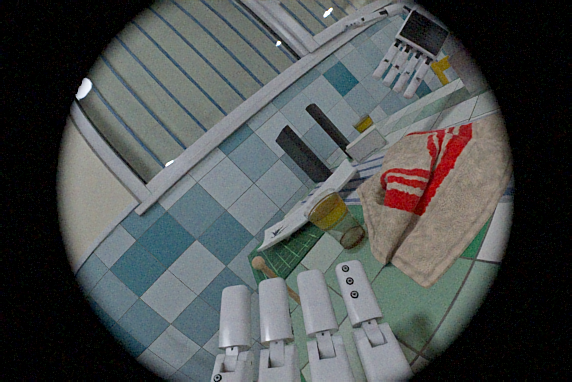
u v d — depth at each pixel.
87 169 0.627
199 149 0.767
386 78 0.300
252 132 0.803
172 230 0.694
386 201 0.206
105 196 0.640
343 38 0.957
